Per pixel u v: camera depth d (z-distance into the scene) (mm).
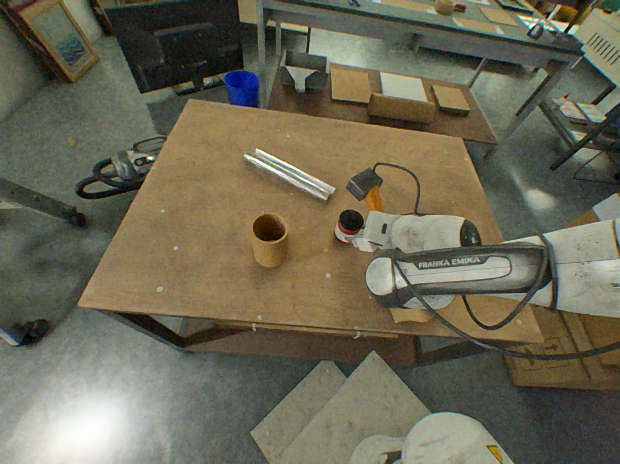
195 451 1018
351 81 2332
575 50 1551
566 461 1150
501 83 3146
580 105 2537
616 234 278
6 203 1168
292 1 1420
